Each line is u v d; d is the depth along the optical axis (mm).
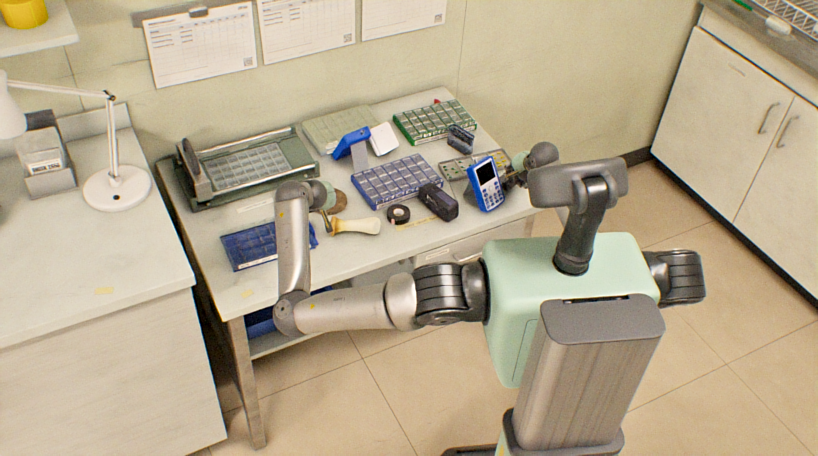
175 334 1915
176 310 1859
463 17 2485
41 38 1665
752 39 2804
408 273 1477
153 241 1850
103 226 1879
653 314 1256
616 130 3309
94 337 1789
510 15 2576
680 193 3432
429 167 2289
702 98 3087
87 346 1798
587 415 1380
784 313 2954
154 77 2099
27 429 1891
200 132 2300
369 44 2379
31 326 1655
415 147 2390
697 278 1449
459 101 2735
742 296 3008
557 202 1263
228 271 1990
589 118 3162
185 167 2183
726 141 3041
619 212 3325
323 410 2563
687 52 3085
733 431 2573
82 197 1949
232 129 2348
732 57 2889
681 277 1441
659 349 2805
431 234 2119
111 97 1795
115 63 2027
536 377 1305
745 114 2915
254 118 2360
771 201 2929
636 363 1274
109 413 1998
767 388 2703
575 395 1324
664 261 1449
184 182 2186
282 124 2427
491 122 2891
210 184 2097
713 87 3017
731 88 2938
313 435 2495
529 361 1339
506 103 2860
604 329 1230
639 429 2563
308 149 2361
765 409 2640
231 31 2117
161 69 2093
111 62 2020
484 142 2423
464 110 2503
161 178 2269
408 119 2459
